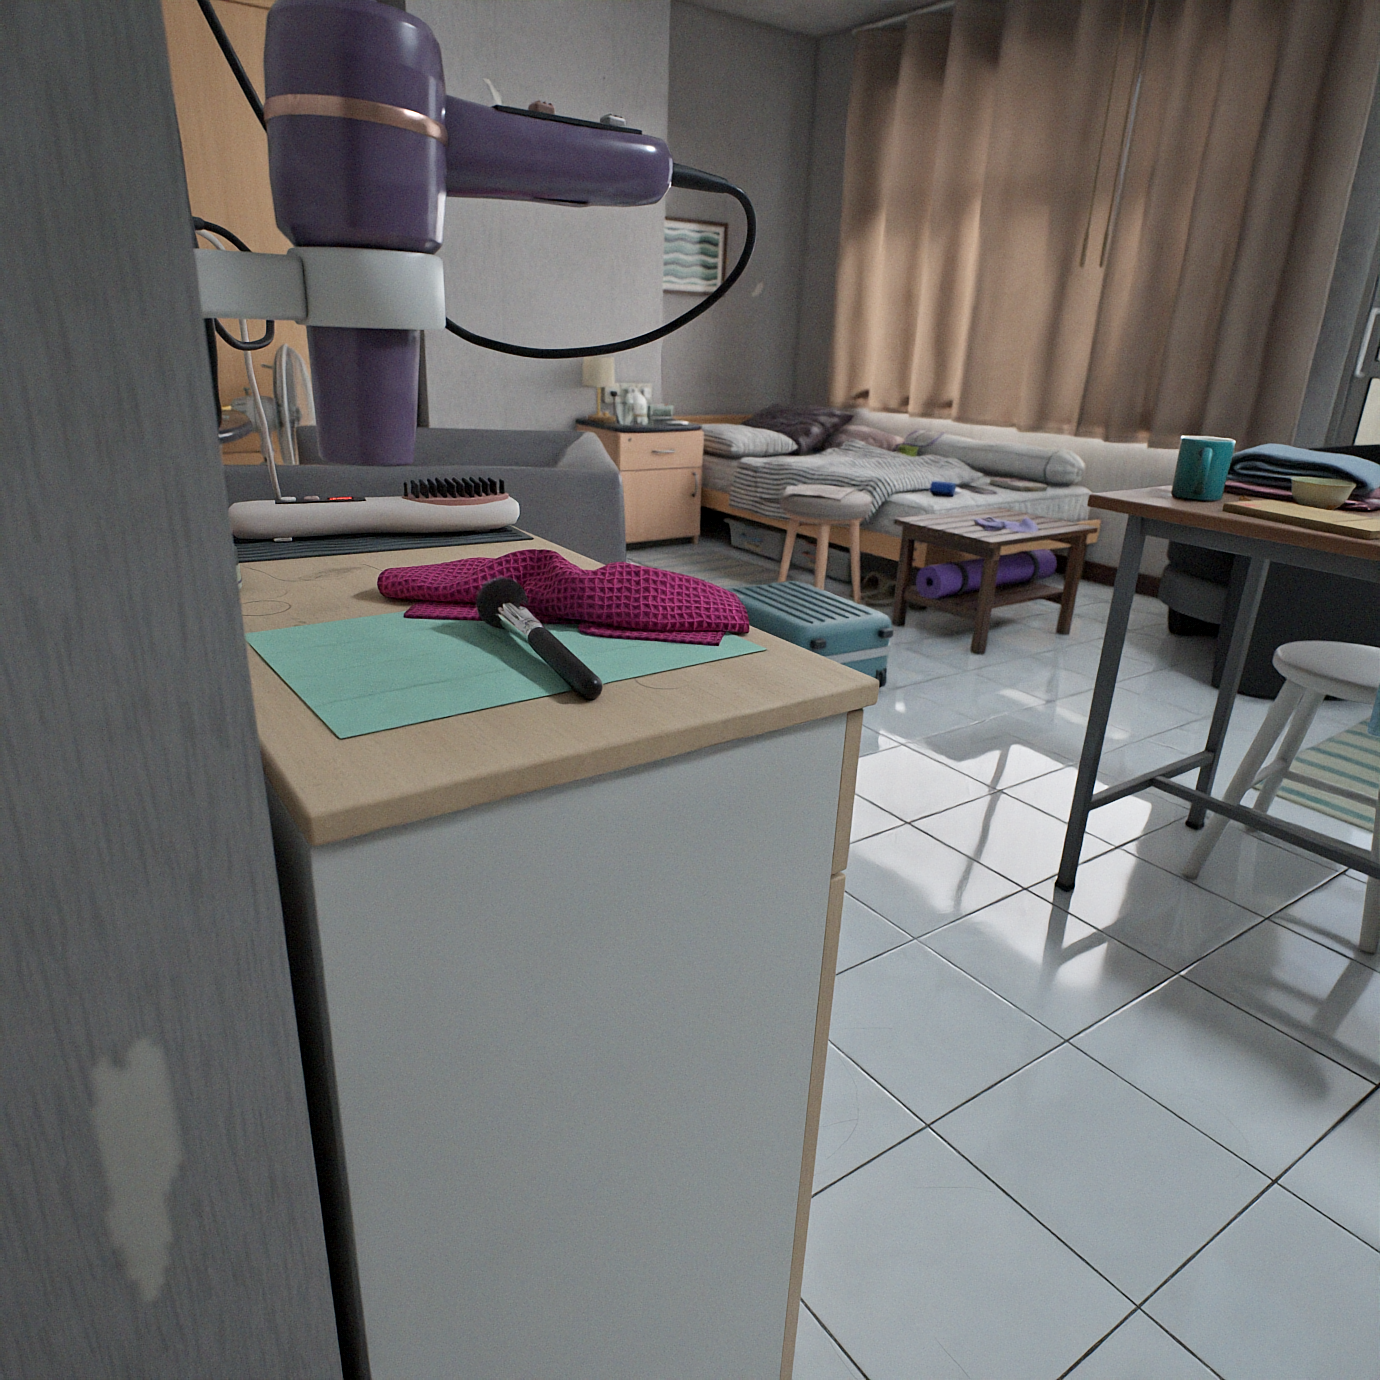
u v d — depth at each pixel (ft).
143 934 1.286
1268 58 10.591
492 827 1.630
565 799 1.700
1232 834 6.763
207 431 1.146
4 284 0.998
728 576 13.141
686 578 2.347
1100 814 6.972
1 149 0.964
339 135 1.466
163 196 1.051
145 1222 1.418
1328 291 10.402
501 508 3.220
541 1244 2.026
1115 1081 4.460
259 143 10.671
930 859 6.283
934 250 14.192
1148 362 12.192
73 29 0.967
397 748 1.648
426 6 11.753
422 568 2.535
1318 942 5.569
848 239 15.615
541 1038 1.844
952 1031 4.738
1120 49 11.831
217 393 1.887
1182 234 11.654
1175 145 11.287
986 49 13.311
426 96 1.520
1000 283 13.580
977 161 13.787
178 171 1.052
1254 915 5.808
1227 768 7.818
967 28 13.182
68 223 1.012
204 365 1.123
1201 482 5.026
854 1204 3.777
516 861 1.681
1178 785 6.087
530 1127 1.901
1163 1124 4.225
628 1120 2.062
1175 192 11.504
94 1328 1.424
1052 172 12.788
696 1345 2.486
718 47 15.172
